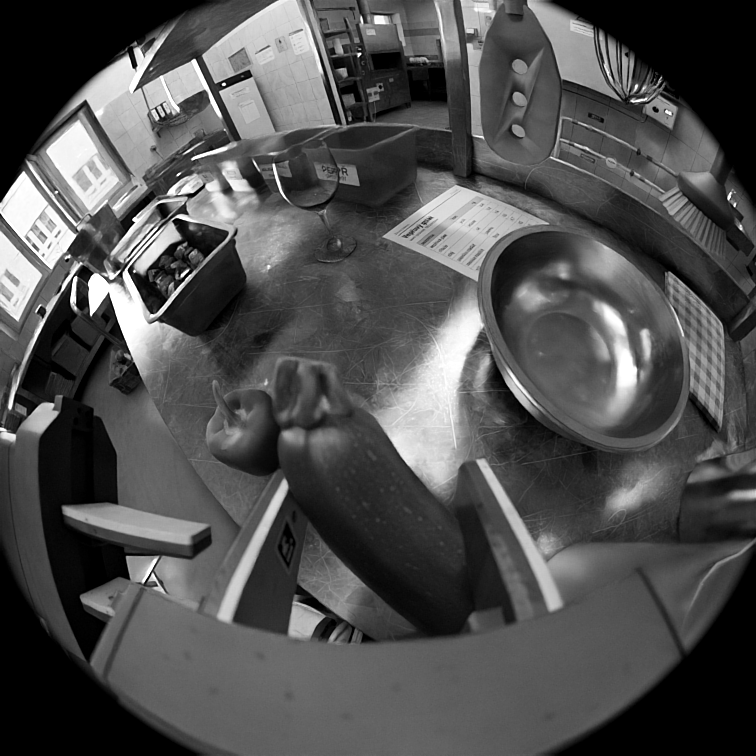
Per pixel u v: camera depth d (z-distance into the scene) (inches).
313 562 8.92
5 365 37.61
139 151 57.68
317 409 2.77
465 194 16.06
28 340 48.97
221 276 13.08
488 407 10.27
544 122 8.74
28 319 46.16
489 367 10.90
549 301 11.20
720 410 6.59
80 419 2.61
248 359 13.15
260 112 75.62
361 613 7.82
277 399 2.87
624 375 9.07
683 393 5.55
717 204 3.44
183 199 18.13
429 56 111.04
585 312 10.70
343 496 2.57
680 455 7.20
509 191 15.86
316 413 2.73
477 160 16.12
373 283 13.69
